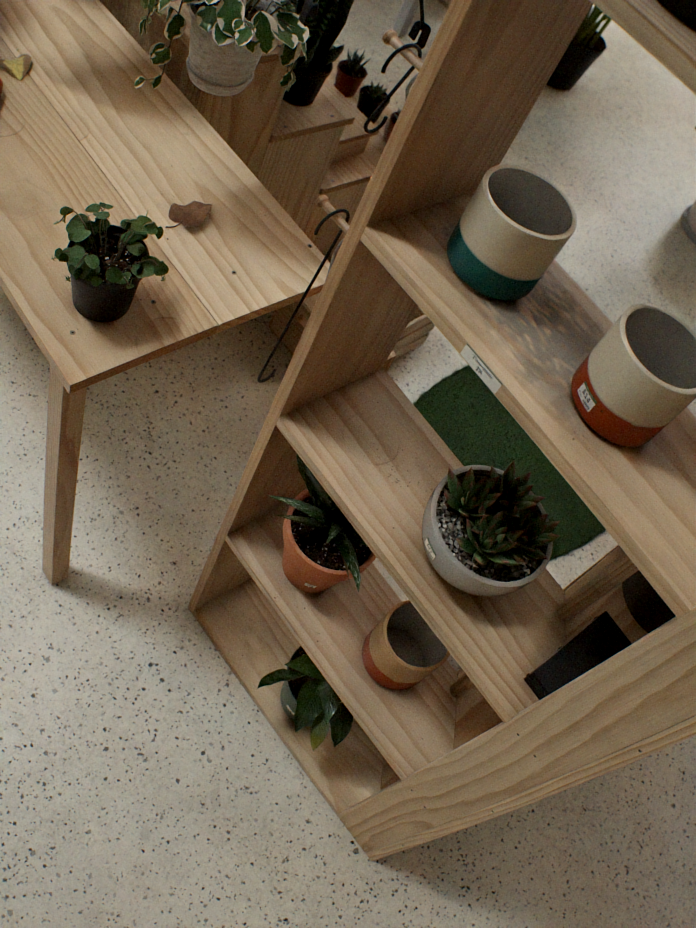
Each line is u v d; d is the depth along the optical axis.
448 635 1.044
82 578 1.654
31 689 1.511
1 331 1.876
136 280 1.014
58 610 1.605
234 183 1.276
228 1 0.938
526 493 1.054
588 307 0.902
